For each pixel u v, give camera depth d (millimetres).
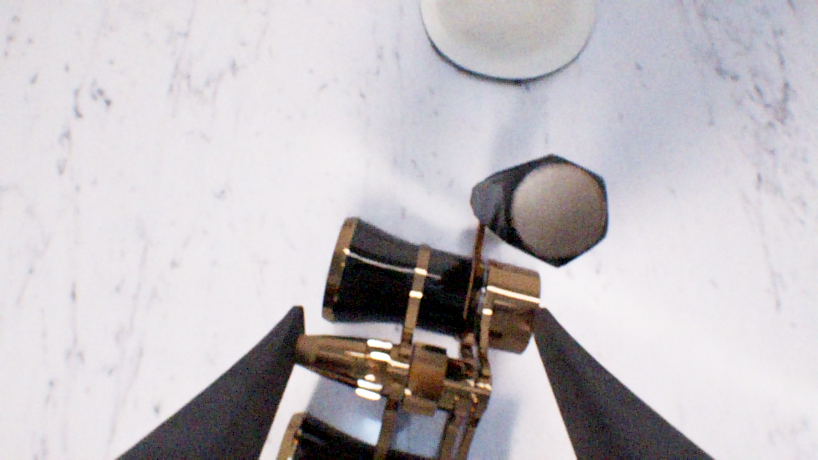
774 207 224
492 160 230
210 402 121
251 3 255
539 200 97
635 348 205
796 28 252
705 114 237
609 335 207
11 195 224
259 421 132
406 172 228
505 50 239
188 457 102
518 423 196
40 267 214
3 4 254
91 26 250
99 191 224
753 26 252
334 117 236
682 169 229
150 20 252
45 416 197
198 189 225
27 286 212
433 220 221
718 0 257
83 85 240
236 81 242
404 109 238
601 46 248
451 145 232
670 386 201
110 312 209
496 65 239
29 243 217
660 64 245
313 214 222
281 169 228
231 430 114
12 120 235
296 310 176
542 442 195
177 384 200
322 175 227
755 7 256
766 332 207
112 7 254
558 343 152
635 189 226
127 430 195
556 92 241
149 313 209
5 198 223
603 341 206
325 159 230
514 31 241
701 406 199
